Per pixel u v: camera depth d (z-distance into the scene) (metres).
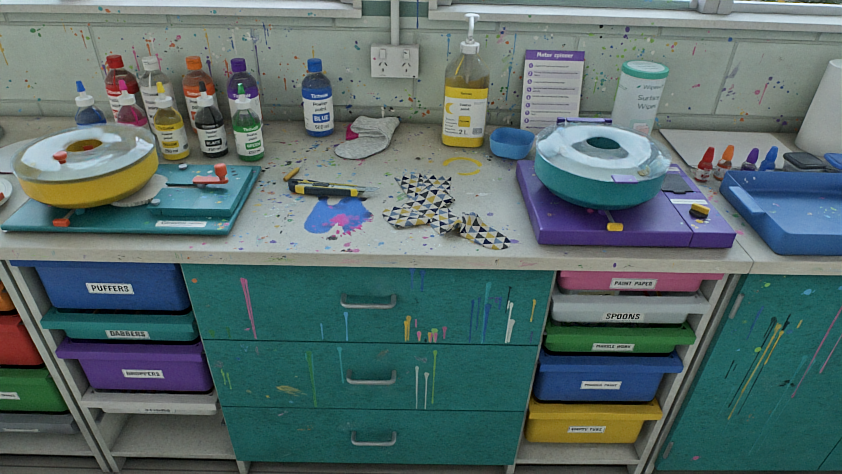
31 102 1.427
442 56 1.361
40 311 1.101
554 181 0.997
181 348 1.159
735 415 1.254
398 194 1.142
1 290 1.057
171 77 1.391
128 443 1.390
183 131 1.231
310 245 0.983
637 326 1.235
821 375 1.178
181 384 1.235
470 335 1.108
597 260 0.973
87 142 1.138
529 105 1.391
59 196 0.955
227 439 1.408
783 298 1.052
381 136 1.357
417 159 1.278
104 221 0.999
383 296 1.050
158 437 1.407
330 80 1.396
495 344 1.128
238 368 1.165
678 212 1.035
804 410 1.245
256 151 1.238
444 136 1.333
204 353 1.165
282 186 1.159
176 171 1.130
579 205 1.005
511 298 1.052
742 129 1.470
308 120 1.347
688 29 1.323
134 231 0.986
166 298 1.089
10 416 1.295
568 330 1.125
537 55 1.355
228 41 1.340
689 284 1.068
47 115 1.448
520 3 1.368
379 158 1.279
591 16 1.288
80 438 1.397
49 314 1.110
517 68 1.378
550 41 1.340
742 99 1.423
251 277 1.023
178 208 1.011
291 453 1.338
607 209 0.992
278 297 1.051
